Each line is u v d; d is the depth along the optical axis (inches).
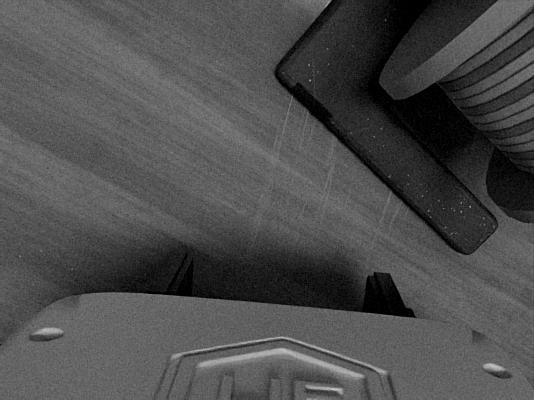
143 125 9.19
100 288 10.02
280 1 8.75
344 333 4.84
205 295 10.23
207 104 9.16
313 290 10.37
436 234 10.21
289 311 5.12
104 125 9.14
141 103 9.07
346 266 10.27
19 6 8.49
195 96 9.11
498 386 4.46
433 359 4.66
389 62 7.23
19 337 4.23
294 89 8.80
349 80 8.77
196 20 8.74
